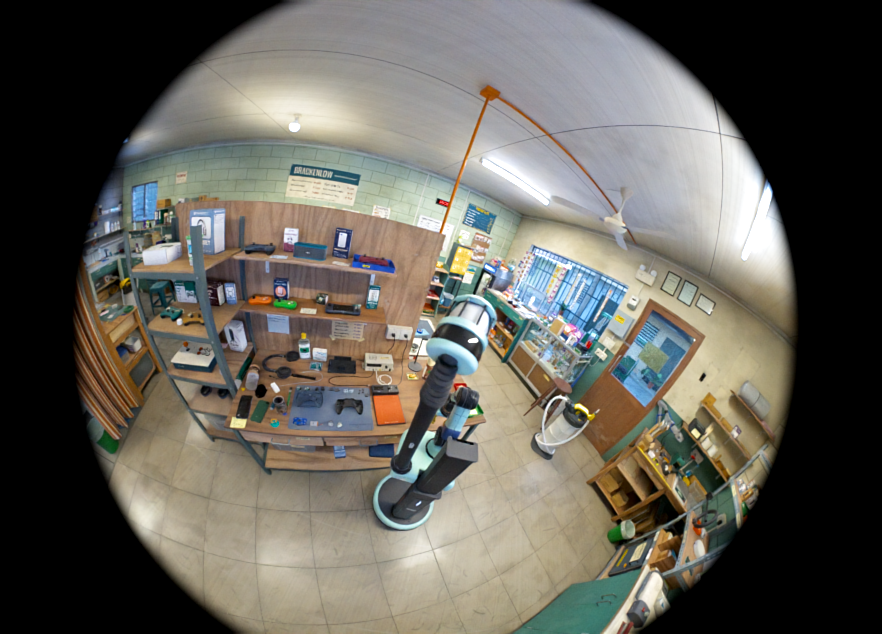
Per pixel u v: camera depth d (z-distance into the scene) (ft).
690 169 1.032
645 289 5.636
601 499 4.520
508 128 3.315
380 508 3.189
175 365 1.857
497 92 2.091
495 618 1.480
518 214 12.345
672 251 3.968
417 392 4.206
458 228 11.873
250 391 2.674
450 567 2.661
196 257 1.344
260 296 2.943
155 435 1.733
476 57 1.347
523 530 3.654
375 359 4.307
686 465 2.849
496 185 8.485
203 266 1.501
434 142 5.492
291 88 2.067
